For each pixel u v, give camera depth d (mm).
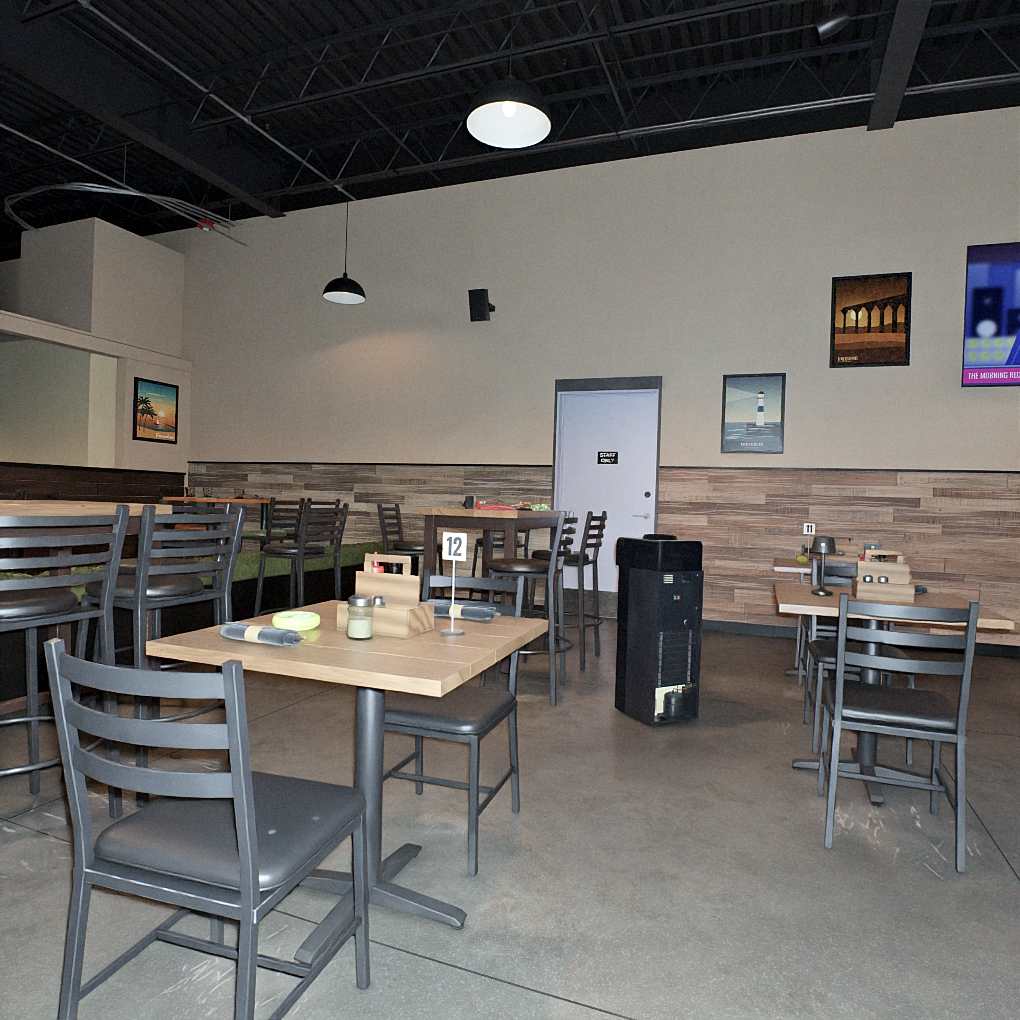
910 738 2897
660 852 2118
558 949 1636
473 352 6765
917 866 2056
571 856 2080
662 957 1615
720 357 5910
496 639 1713
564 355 6424
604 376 6286
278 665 1430
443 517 4431
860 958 1620
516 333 6598
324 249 7407
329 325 7388
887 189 5422
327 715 3350
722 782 2676
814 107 5208
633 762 2864
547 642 5272
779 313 5732
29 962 1502
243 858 1088
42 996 1401
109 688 1059
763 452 5768
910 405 5380
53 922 1651
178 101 5398
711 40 5325
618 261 6230
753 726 3378
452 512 4364
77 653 2450
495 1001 1454
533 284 6532
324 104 6430
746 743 3130
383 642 1634
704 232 5950
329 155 7343
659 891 1900
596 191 6300
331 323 7378
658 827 2285
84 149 7313
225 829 1266
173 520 2333
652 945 1660
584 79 5870
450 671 1380
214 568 2534
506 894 1865
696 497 5984
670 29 5234
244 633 1571
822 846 2175
